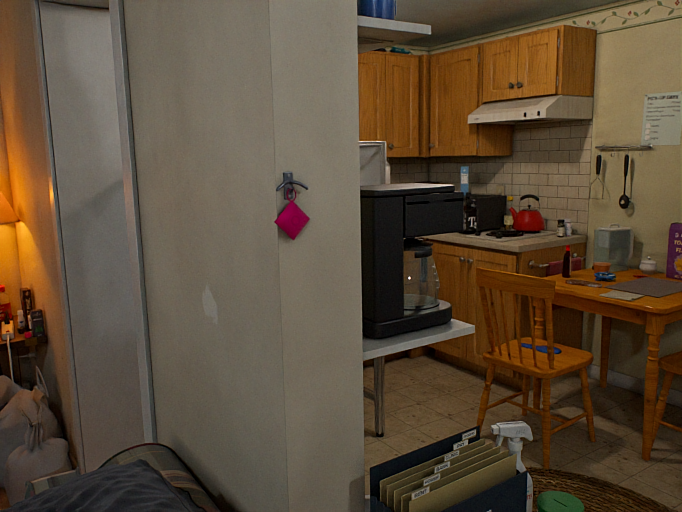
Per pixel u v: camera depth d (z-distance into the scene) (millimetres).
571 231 3659
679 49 3103
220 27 1129
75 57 2321
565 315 3653
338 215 1116
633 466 2685
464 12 3527
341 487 1203
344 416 1185
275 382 1120
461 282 3758
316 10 1037
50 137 2312
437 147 4233
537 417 3201
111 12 1558
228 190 1181
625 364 3553
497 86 3726
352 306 1161
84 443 2525
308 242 1088
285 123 1031
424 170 4798
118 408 2586
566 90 3390
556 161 3799
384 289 1272
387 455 2831
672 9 3110
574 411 3265
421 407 3360
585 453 2809
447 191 1338
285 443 1117
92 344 2492
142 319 1653
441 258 3894
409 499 1125
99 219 2445
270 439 1164
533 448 2868
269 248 1079
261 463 1207
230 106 1134
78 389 2484
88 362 2492
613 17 3382
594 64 3501
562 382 3678
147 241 1590
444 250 3858
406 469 1236
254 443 1222
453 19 3704
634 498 2422
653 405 2682
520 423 1342
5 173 3181
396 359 4157
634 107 3337
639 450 2826
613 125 3453
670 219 3237
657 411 2779
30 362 3366
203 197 1278
